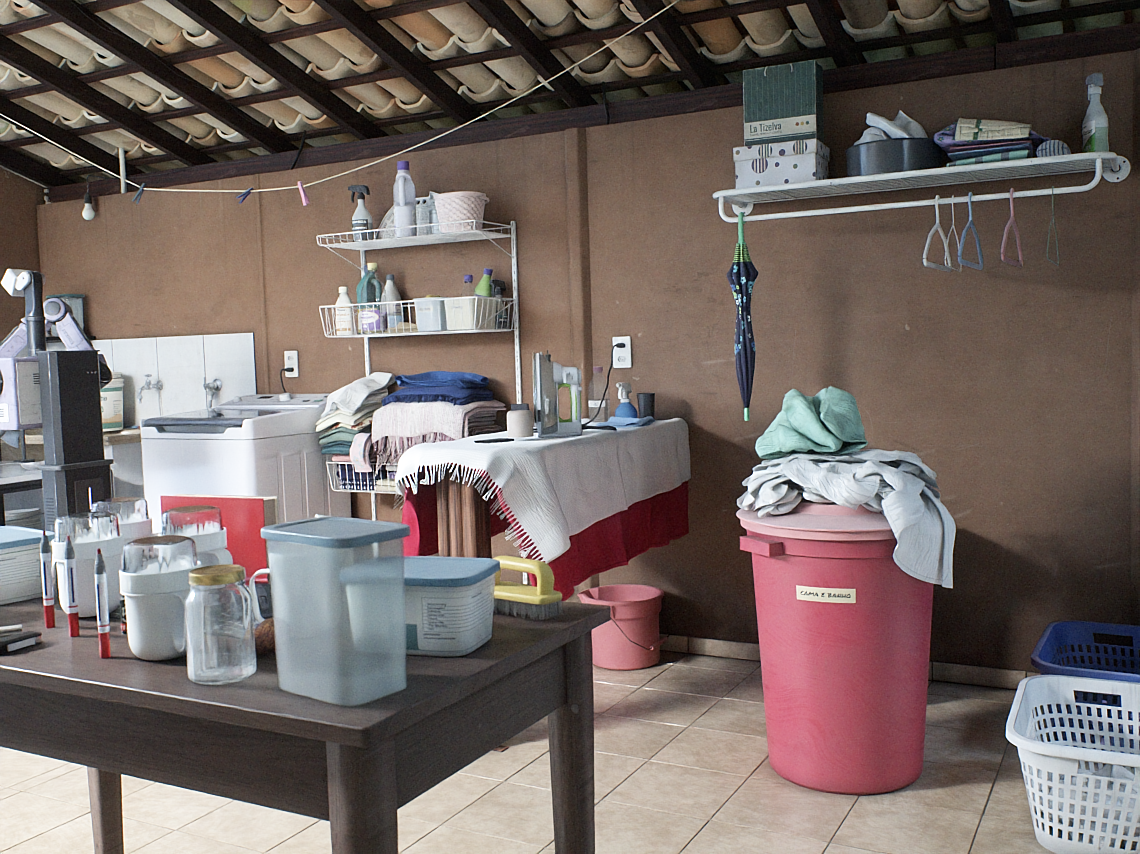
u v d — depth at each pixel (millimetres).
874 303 3708
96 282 5536
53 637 1538
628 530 3601
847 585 2715
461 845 2577
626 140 4095
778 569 2811
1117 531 3409
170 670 1353
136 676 1332
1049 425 3478
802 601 2769
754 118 3682
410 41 4214
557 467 3150
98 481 3757
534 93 4410
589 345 4225
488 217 4407
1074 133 3381
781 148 3573
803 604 2768
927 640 2837
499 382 4443
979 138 3235
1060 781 2595
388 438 4319
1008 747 3086
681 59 3828
